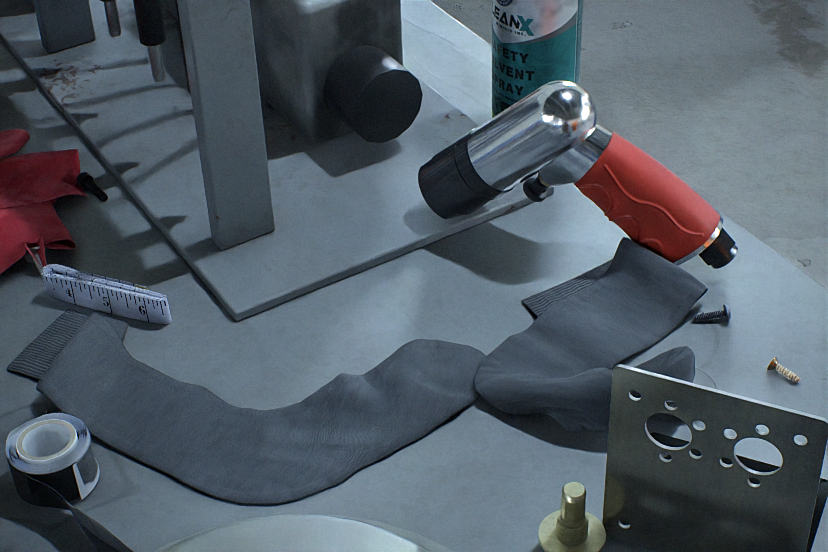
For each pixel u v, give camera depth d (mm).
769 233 2362
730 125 2613
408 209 978
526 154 897
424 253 953
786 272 926
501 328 893
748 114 2639
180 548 718
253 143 916
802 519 691
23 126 1089
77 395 844
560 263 940
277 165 1024
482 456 809
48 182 1015
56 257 962
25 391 862
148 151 1043
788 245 2336
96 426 830
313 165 1022
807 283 917
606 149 891
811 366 857
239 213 939
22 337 900
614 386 691
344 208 981
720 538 721
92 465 795
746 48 2821
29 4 1222
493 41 1020
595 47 2842
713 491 704
